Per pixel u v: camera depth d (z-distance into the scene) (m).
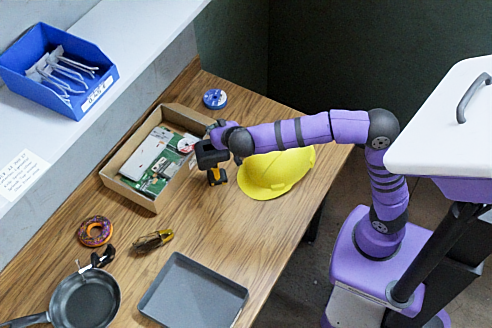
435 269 1.393
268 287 1.419
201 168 1.480
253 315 1.374
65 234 1.515
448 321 1.957
